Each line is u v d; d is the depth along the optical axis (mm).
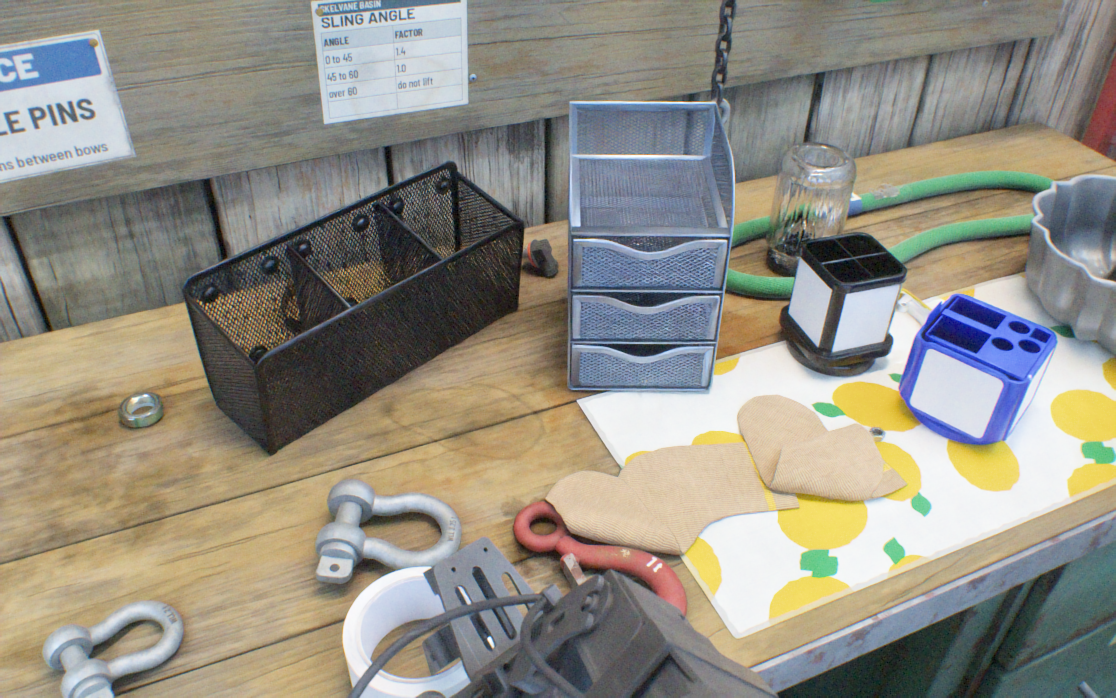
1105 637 1007
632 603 411
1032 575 756
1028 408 858
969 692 973
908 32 1148
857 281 825
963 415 800
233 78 847
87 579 690
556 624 483
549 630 456
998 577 727
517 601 451
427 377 881
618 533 711
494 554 538
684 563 713
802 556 719
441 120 959
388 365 854
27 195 831
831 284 830
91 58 786
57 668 620
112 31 782
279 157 910
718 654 401
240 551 714
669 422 836
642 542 709
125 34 788
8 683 620
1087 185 1018
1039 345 790
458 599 514
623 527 713
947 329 828
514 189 1086
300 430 808
